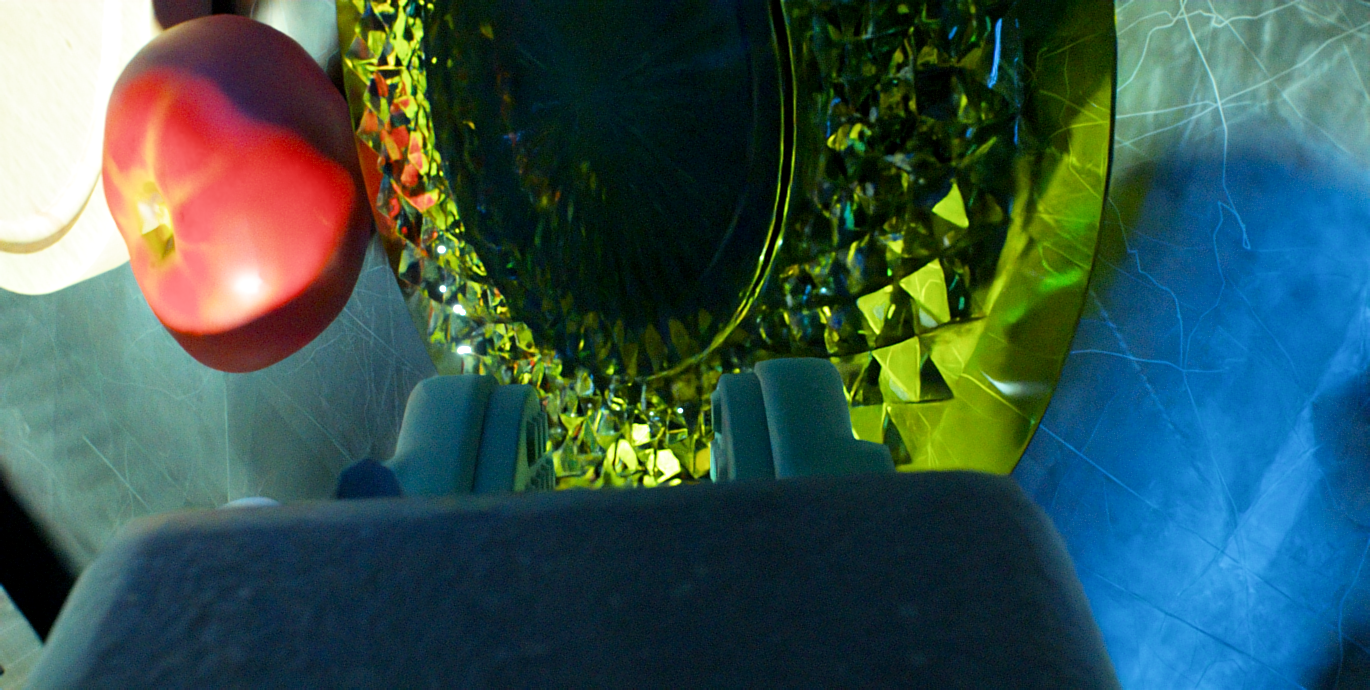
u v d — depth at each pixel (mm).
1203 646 220
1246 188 197
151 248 288
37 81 357
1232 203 199
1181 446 214
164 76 276
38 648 471
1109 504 224
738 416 100
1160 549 220
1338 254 192
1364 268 190
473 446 96
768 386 102
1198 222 203
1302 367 199
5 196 385
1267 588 211
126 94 278
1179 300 208
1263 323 201
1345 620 205
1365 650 204
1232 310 203
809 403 100
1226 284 203
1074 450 225
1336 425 198
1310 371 199
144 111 275
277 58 286
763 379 103
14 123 370
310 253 281
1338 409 198
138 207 285
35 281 387
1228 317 204
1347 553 202
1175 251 206
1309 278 195
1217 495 212
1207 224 202
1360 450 197
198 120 272
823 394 101
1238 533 212
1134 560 224
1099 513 225
